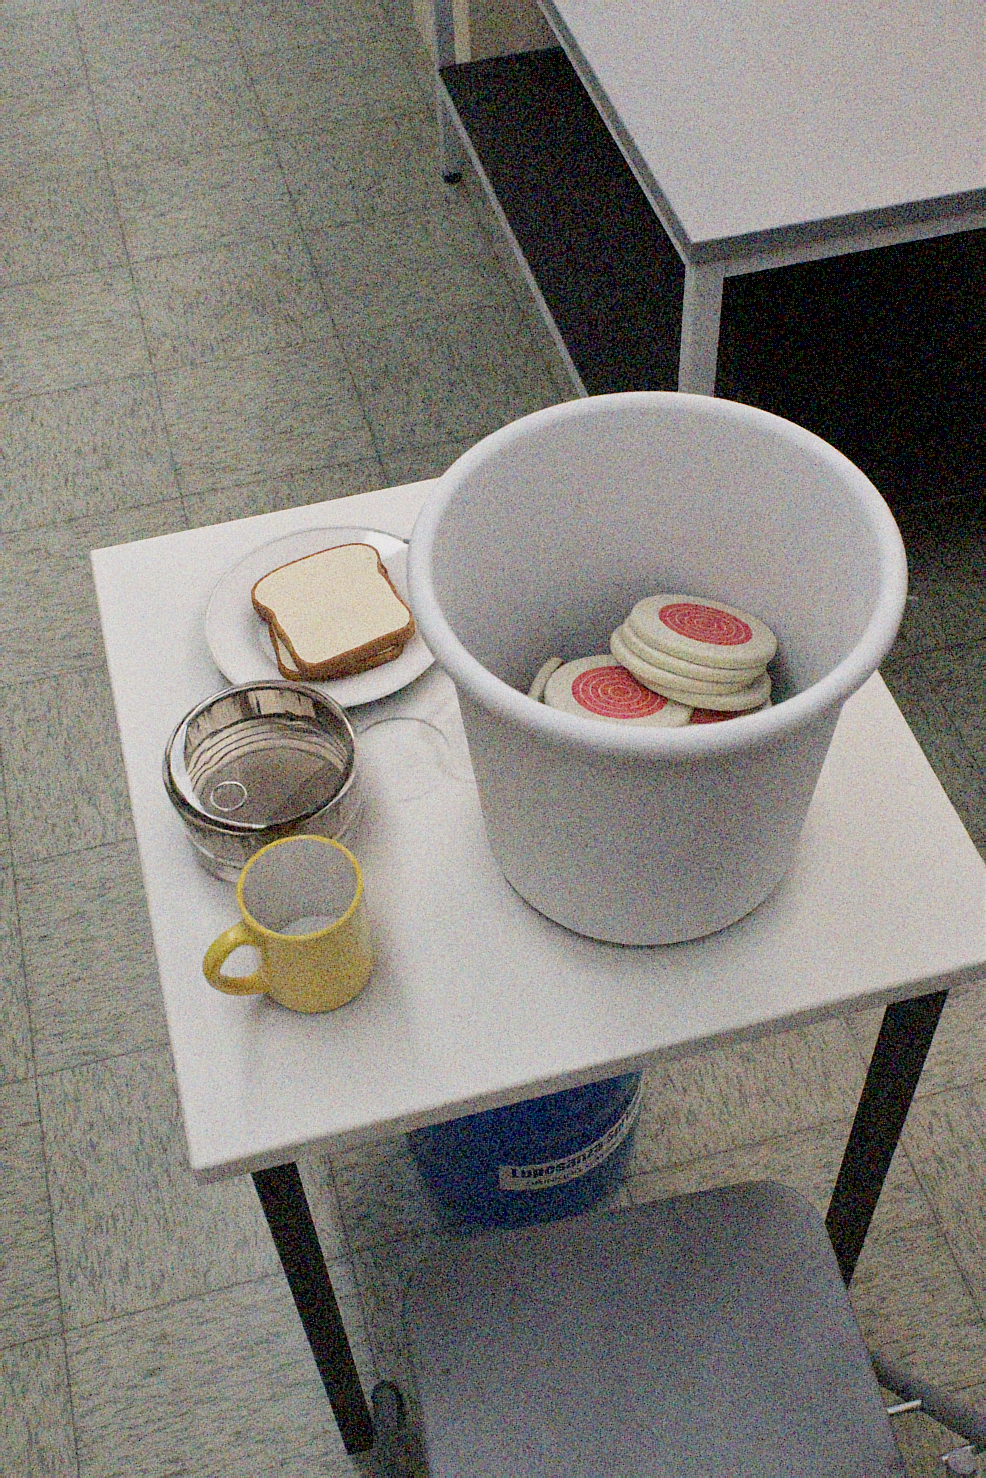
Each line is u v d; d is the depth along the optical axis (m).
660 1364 1.279
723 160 1.795
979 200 1.760
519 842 1.111
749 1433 1.245
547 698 1.138
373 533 1.403
